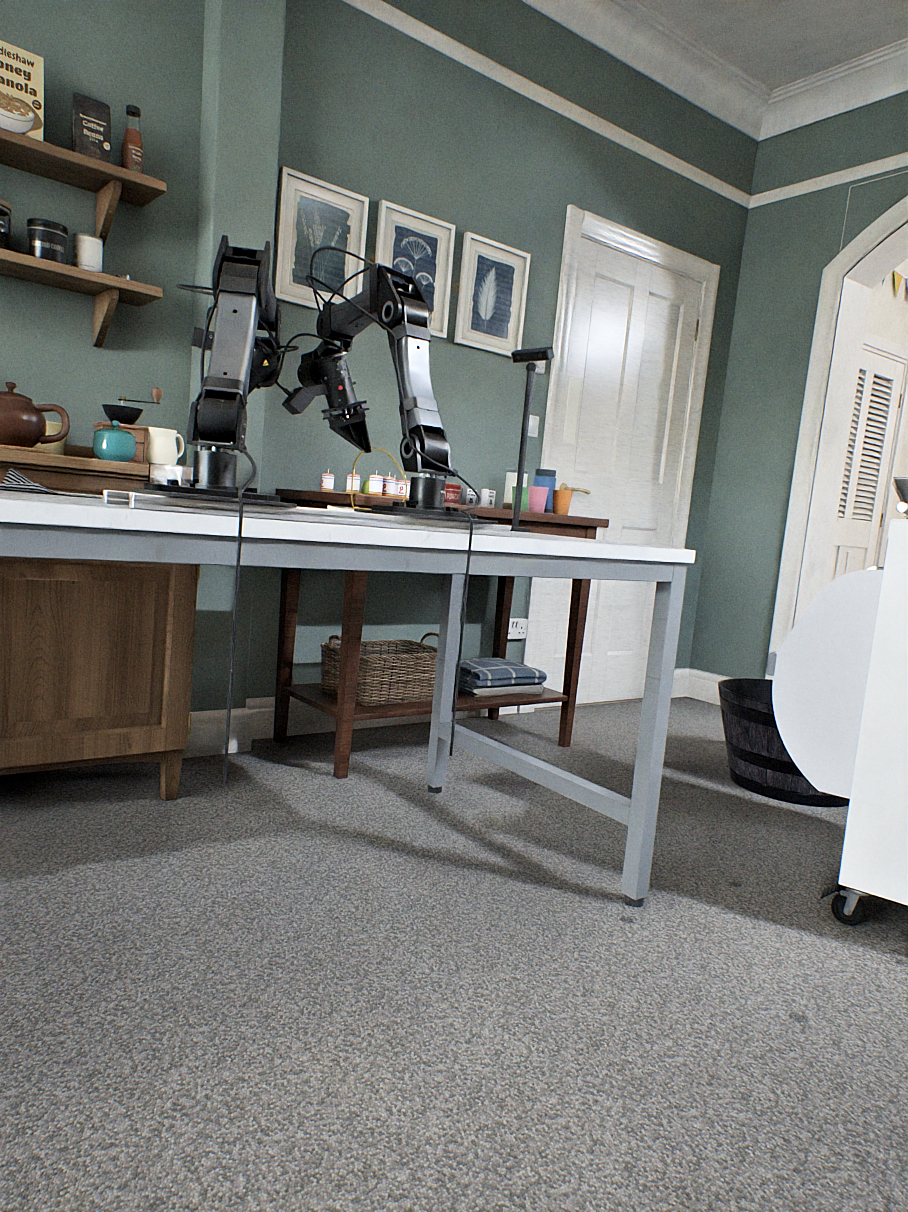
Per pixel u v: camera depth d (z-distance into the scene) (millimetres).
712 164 4027
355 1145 1152
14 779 2396
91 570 2096
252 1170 1097
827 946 1842
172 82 2536
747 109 4054
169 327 2624
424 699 2920
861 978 1722
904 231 3698
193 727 2711
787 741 2014
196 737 2722
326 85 2822
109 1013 1388
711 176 3998
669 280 3969
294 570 2897
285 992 1483
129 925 1662
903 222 3648
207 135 2560
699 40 3641
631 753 3246
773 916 1959
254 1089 1241
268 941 1645
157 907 1741
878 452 5415
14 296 2365
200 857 1990
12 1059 1266
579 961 1675
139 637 2186
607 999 1552
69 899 1745
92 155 2321
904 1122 1310
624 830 2415
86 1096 1203
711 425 4315
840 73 3774
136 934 1632
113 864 1918
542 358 2202
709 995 1600
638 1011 1524
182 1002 1431
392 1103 1236
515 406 3510
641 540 4136
